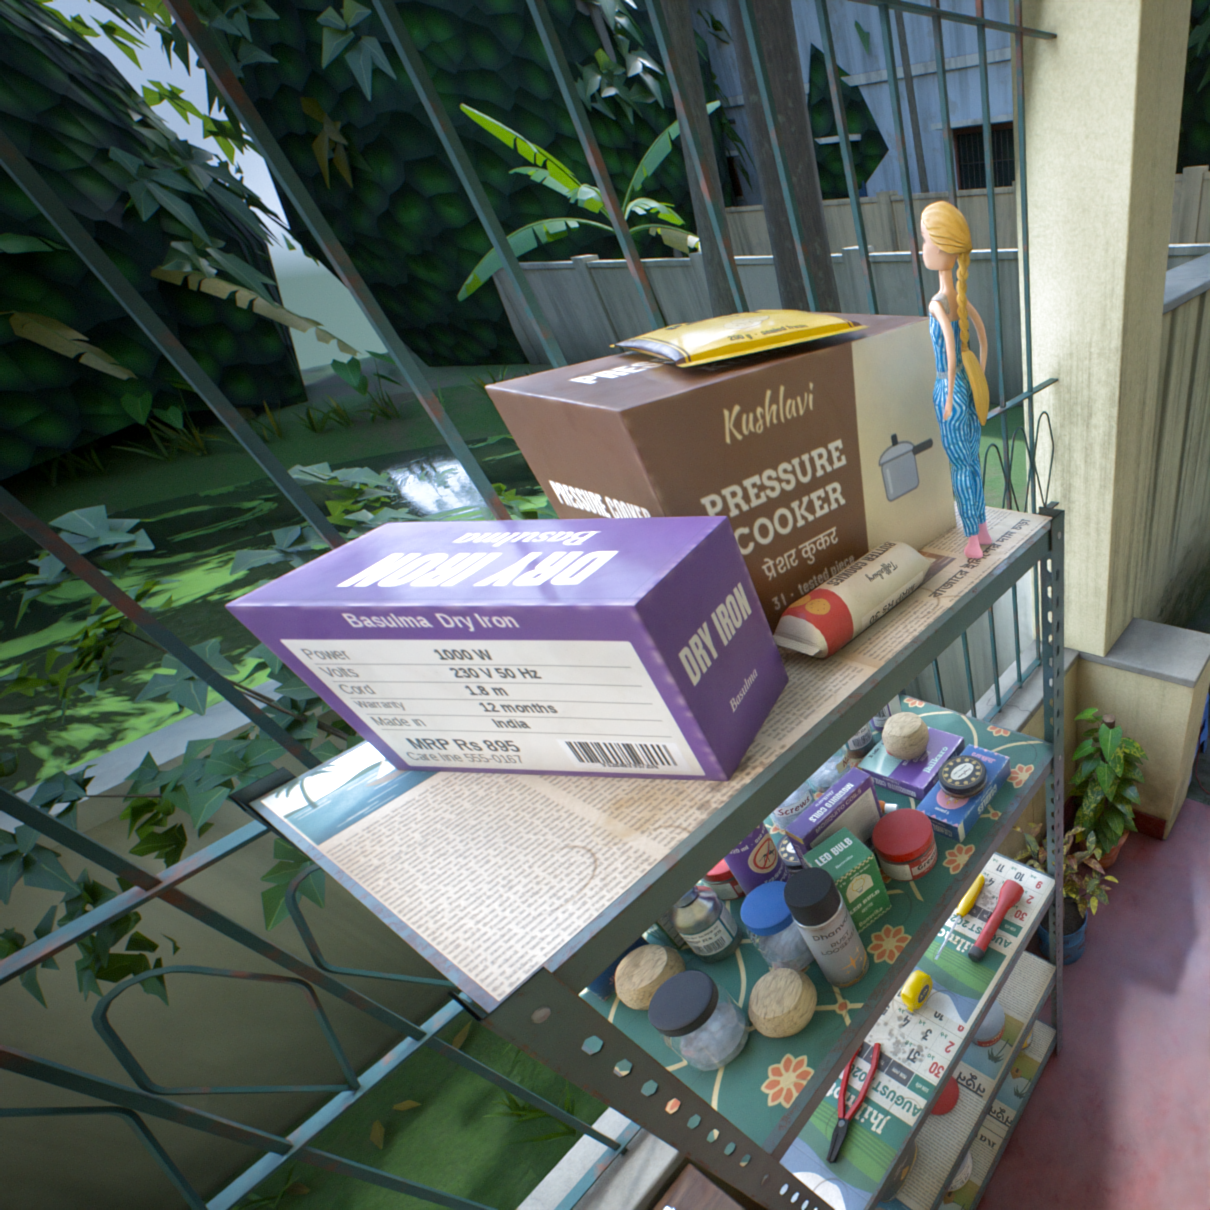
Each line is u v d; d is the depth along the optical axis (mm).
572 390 464
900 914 793
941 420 594
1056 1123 1716
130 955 1153
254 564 1045
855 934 695
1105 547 1727
